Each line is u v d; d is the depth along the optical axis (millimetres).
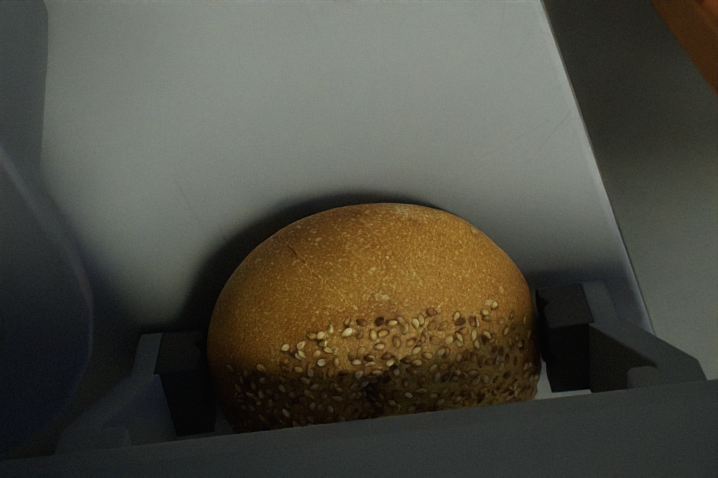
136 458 189
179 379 225
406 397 211
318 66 208
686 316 1455
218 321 222
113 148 215
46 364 135
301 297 209
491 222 232
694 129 1282
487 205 229
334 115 214
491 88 213
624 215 1350
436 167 223
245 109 212
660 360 204
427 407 214
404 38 205
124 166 218
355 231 211
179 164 218
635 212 1348
